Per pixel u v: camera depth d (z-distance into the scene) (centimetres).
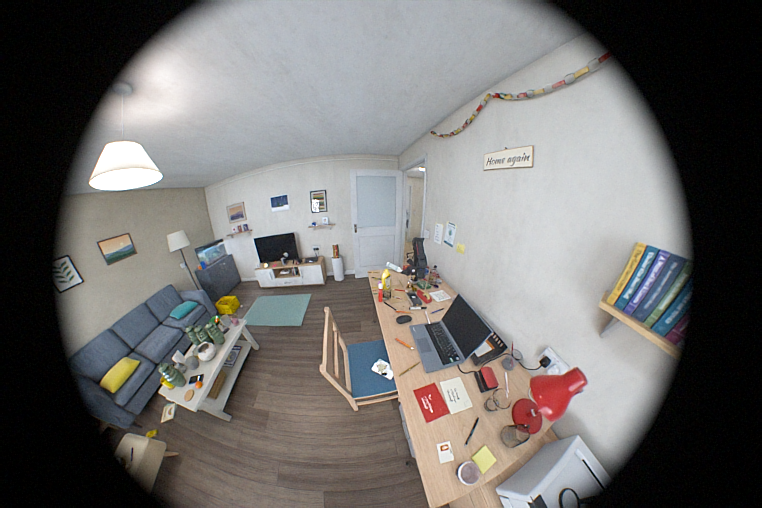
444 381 52.5
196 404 34.3
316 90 54.1
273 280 244.3
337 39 20.1
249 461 32.7
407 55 29.5
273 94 46.5
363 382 76.9
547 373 33.0
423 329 82.7
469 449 23.5
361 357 94.5
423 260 109.2
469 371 54.5
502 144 50.0
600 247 17.3
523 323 54.0
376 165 223.7
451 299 109.0
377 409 88.6
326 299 229.4
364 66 38.3
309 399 92.2
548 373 32.5
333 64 34.9
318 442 60.1
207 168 107.1
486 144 60.7
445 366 58.6
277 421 67.9
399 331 84.4
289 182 211.8
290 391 95.7
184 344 84.2
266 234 243.4
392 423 77.1
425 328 83.3
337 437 65.8
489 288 82.1
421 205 478.9
